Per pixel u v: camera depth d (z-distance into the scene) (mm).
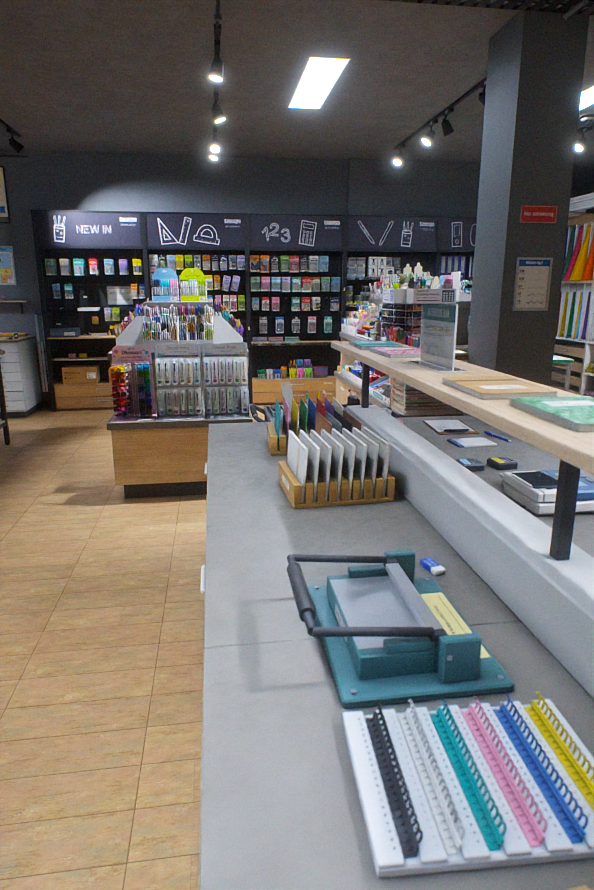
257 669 897
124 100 5035
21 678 2295
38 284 7213
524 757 710
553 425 880
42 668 2355
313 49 3963
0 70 4342
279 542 1346
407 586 988
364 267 7623
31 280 7191
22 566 3220
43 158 6886
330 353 7837
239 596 1110
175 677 2300
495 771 689
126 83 4618
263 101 5063
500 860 587
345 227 7233
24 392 6852
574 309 7289
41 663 2387
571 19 3416
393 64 4228
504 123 3642
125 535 3624
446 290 4458
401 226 7333
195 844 1609
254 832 628
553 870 587
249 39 3803
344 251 7302
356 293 7690
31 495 4327
